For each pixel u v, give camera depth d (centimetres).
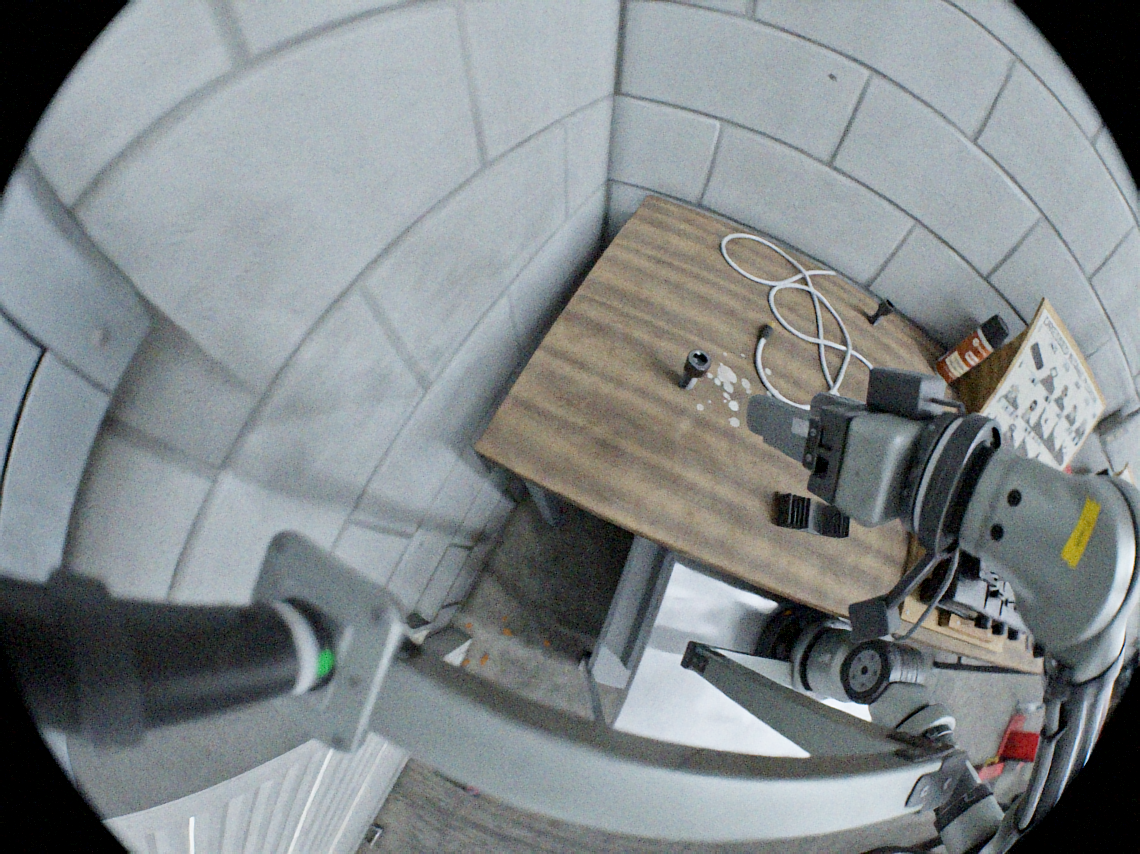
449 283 37.8
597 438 41.2
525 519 122.9
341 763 40.2
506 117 29.7
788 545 35.9
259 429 21.5
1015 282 27.1
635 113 48.7
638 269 52.4
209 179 9.7
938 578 28.2
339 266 22.9
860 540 35.5
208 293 13.4
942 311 45.0
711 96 39.7
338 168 17.7
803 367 45.7
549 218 51.8
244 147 10.5
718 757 7.9
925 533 9.7
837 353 47.0
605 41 33.7
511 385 70.9
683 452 40.5
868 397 14.5
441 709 7.4
